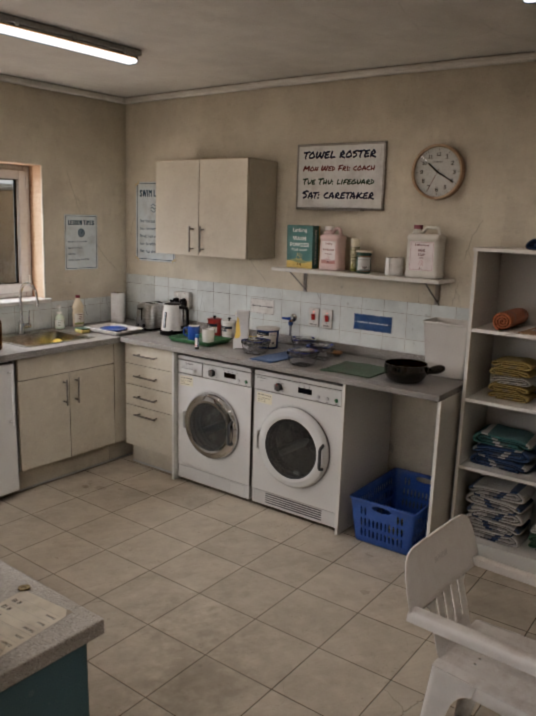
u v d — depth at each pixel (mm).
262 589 3211
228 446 4175
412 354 3988
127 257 5356
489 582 3320
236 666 2641
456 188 3671
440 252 3678
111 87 4681
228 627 2898
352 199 4085
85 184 4952
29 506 4036
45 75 4304
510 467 3436
